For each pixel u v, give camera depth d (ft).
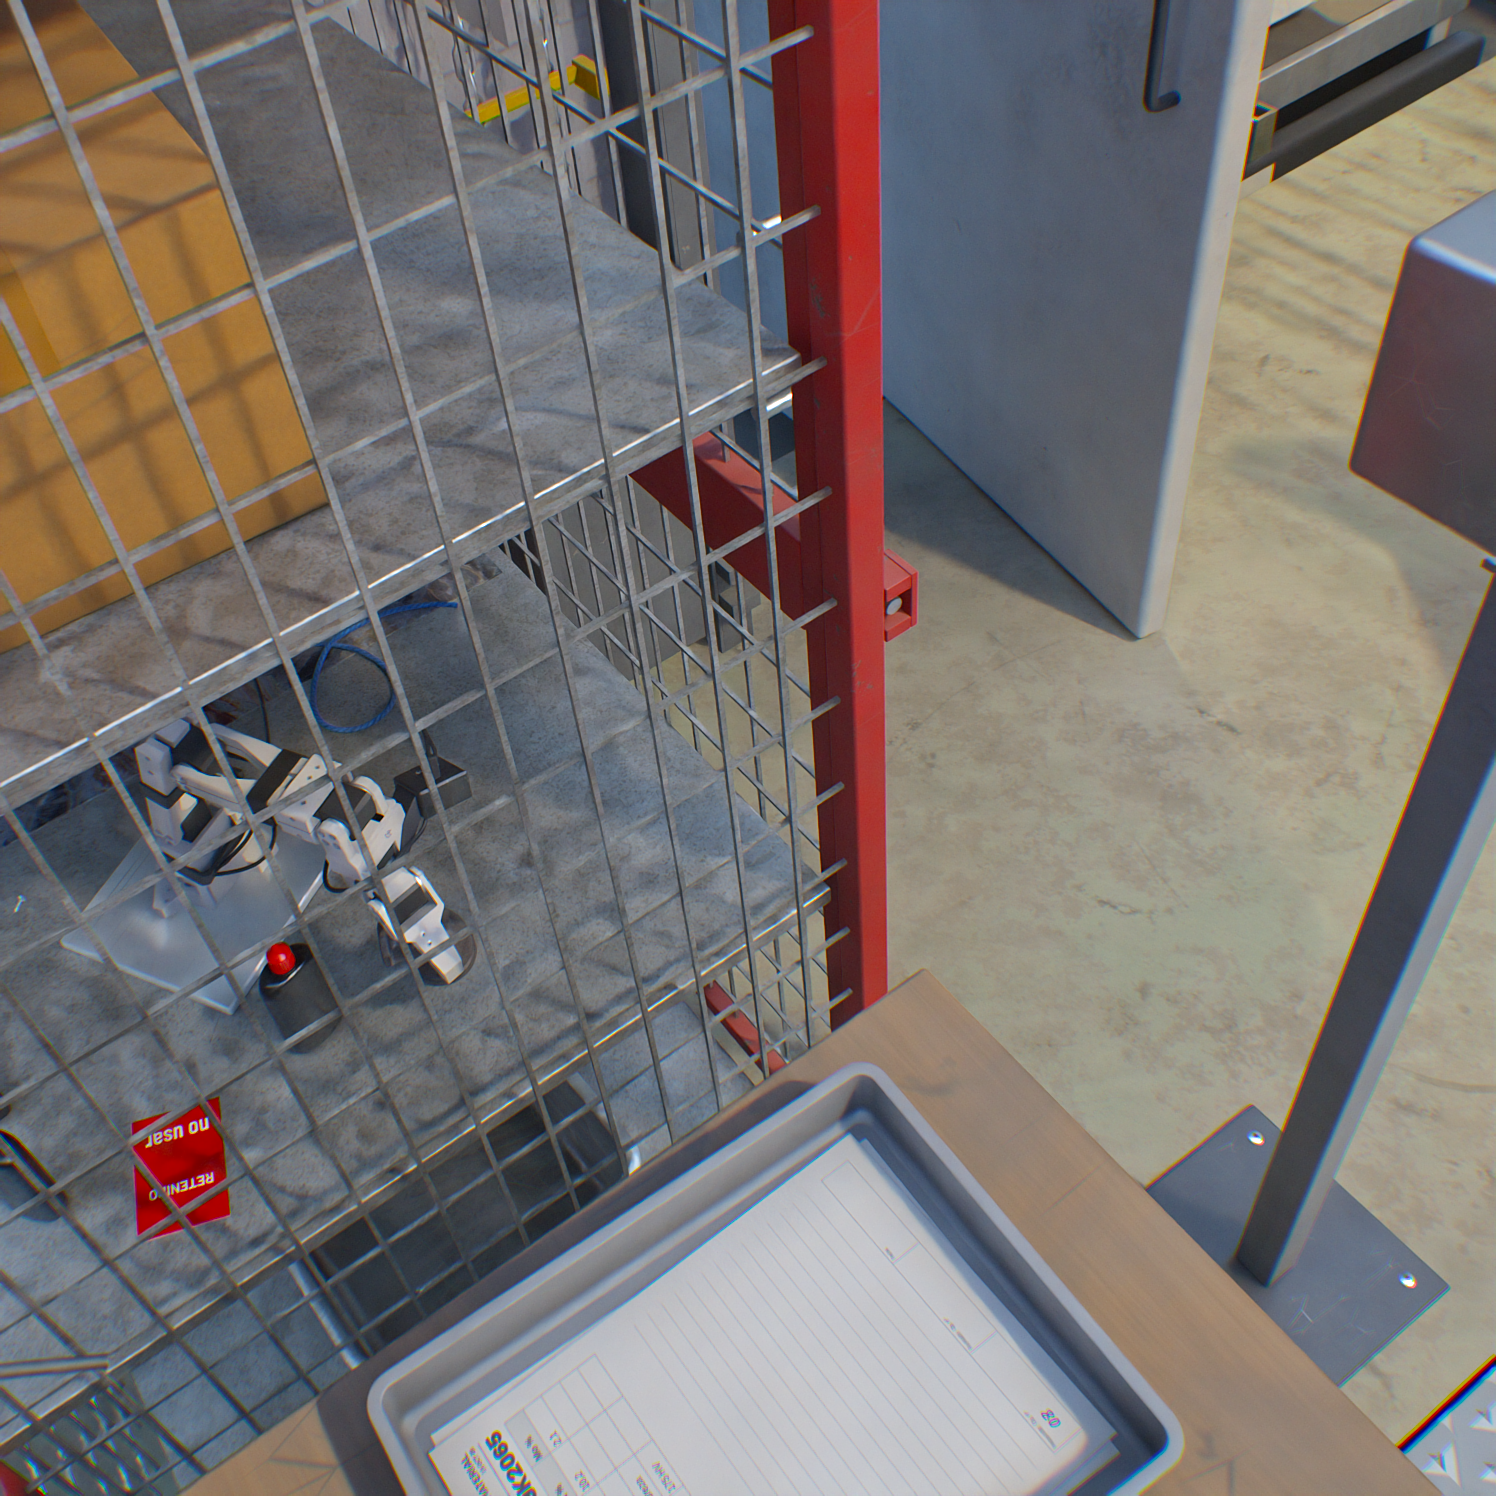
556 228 3.449
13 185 2.543
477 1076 4.096
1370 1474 2.654
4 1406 3.682
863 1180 3.085
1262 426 8.682
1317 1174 4.993
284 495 2.855
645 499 6.838
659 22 3.008
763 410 2.972
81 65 2.806
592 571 4.971
